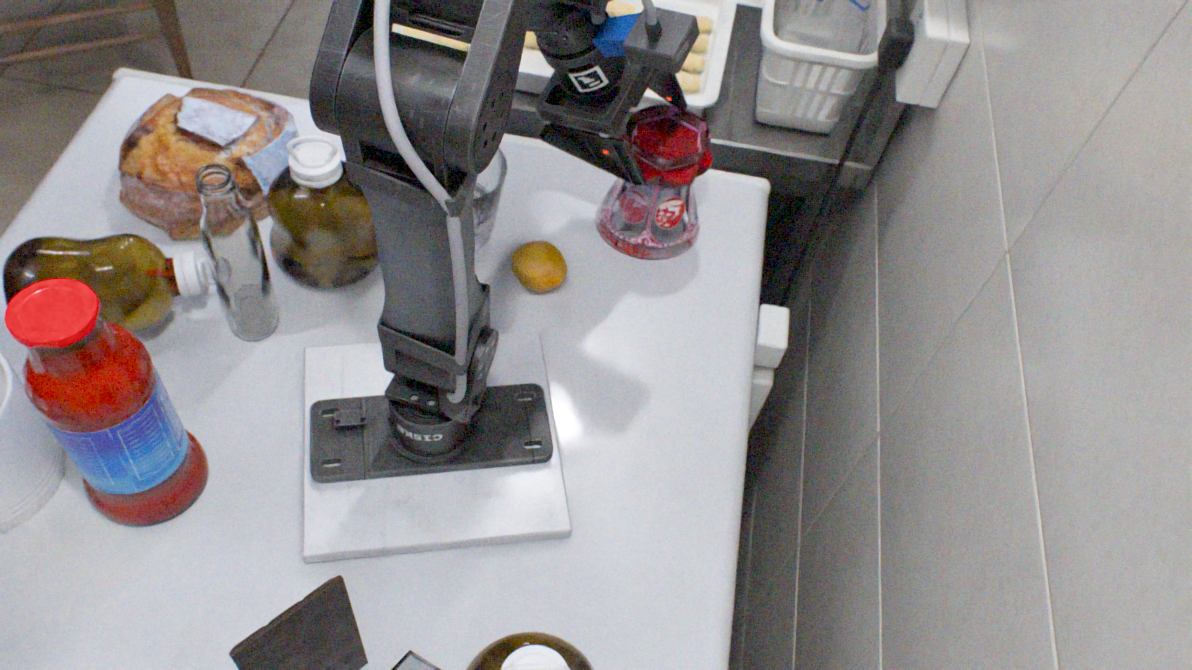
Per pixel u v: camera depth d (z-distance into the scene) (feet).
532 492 2.641
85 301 1.996
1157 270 1.708
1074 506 1.828
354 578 2.507
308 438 2.676
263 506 2.601
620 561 2.599
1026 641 1.905
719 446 2.837
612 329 3.053
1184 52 1.763
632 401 2.901
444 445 2.585
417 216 1.866
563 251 3.225
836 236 4.330
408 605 2.478
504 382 2.841
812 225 3.919
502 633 2.458
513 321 3.036
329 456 2.614
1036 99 2.398
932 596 2.418
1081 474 1.826
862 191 4.014
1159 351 1.652
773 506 4.500
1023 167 2.393
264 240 3.138
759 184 3.497
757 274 3.263
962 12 3.078
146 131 3.042
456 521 2.571
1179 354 1.594
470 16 1.738
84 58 7.851
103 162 3.275
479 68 1.608
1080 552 1.774
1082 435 1.851
